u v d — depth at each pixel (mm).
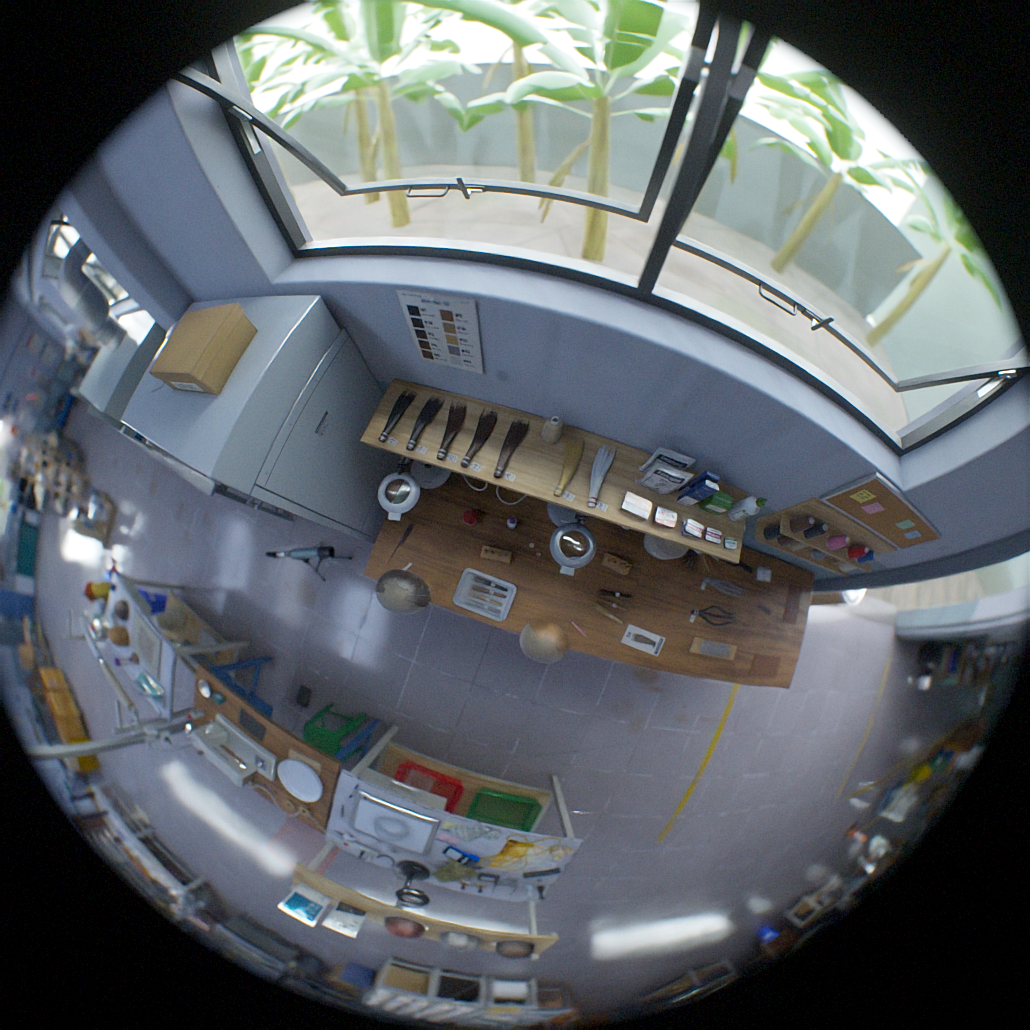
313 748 1210
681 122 231
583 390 838
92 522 2067
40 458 1268
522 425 1020
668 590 1388
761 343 558
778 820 1398
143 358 778
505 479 985
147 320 773
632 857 1496
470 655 2044
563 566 1053
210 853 1119
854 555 851
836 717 1682
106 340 665
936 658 1239
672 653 1310
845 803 1207
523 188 595
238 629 2050
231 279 663
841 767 1453
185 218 369
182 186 254
